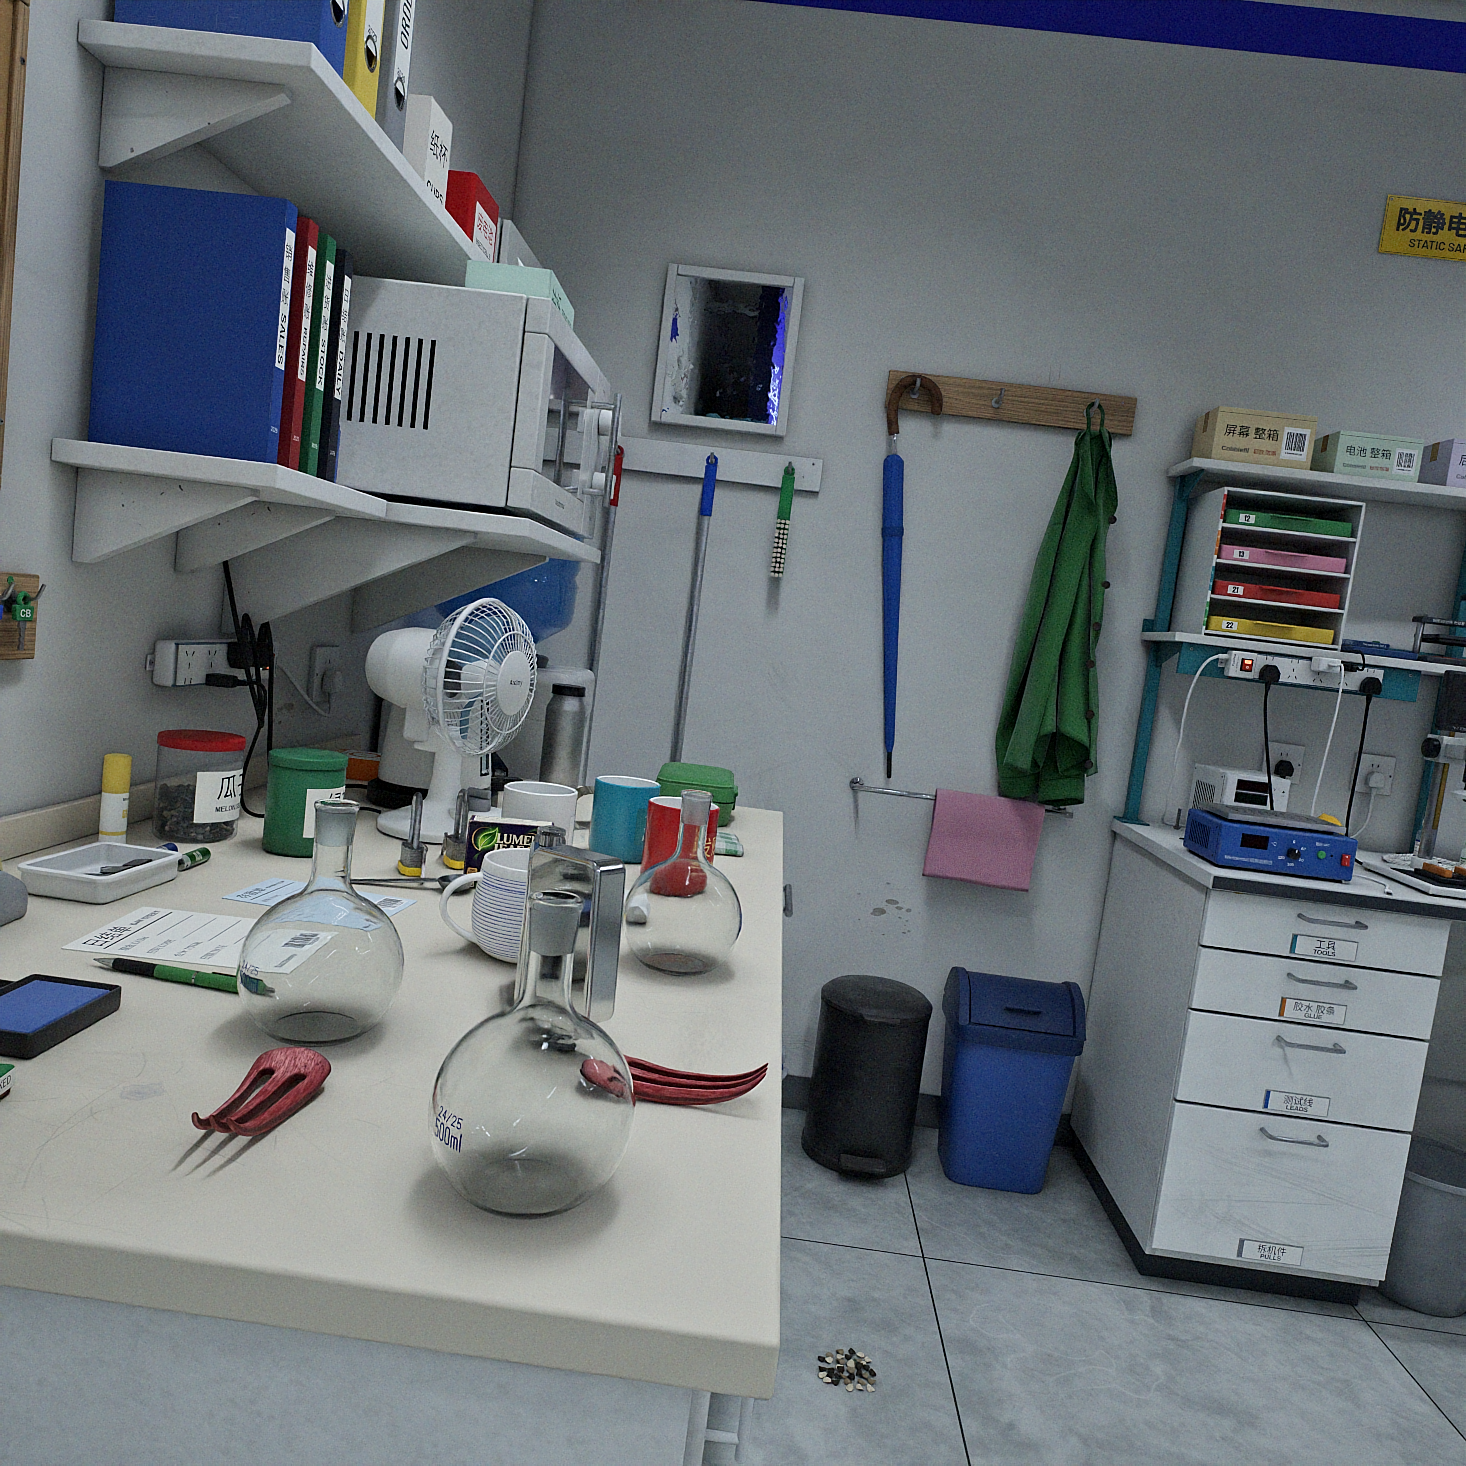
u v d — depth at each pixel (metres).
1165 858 2.118
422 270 1.590
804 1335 1.740
